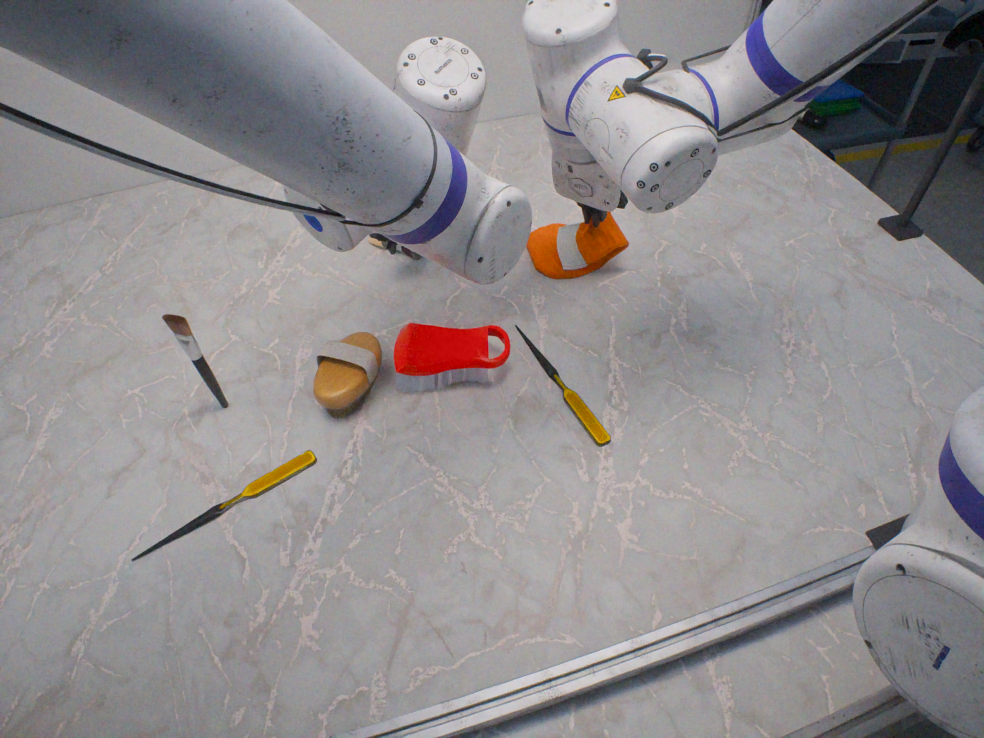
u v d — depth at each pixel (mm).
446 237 507
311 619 614
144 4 233
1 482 724
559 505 697
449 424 776
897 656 398
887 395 793
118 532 679
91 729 538
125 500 707
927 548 358
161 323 912
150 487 719
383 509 698
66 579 640
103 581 639
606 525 679
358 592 633
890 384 805
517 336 878
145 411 798
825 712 541
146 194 1160
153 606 621
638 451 744
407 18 1105
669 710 550
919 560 357
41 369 853
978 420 335
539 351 850
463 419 781
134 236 1067
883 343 857
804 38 483
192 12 250
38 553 660
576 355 851
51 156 1080
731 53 569
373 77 383
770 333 874
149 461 744
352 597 629
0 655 581
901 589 375
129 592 631
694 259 988
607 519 684
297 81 312
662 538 667
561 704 556
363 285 959
